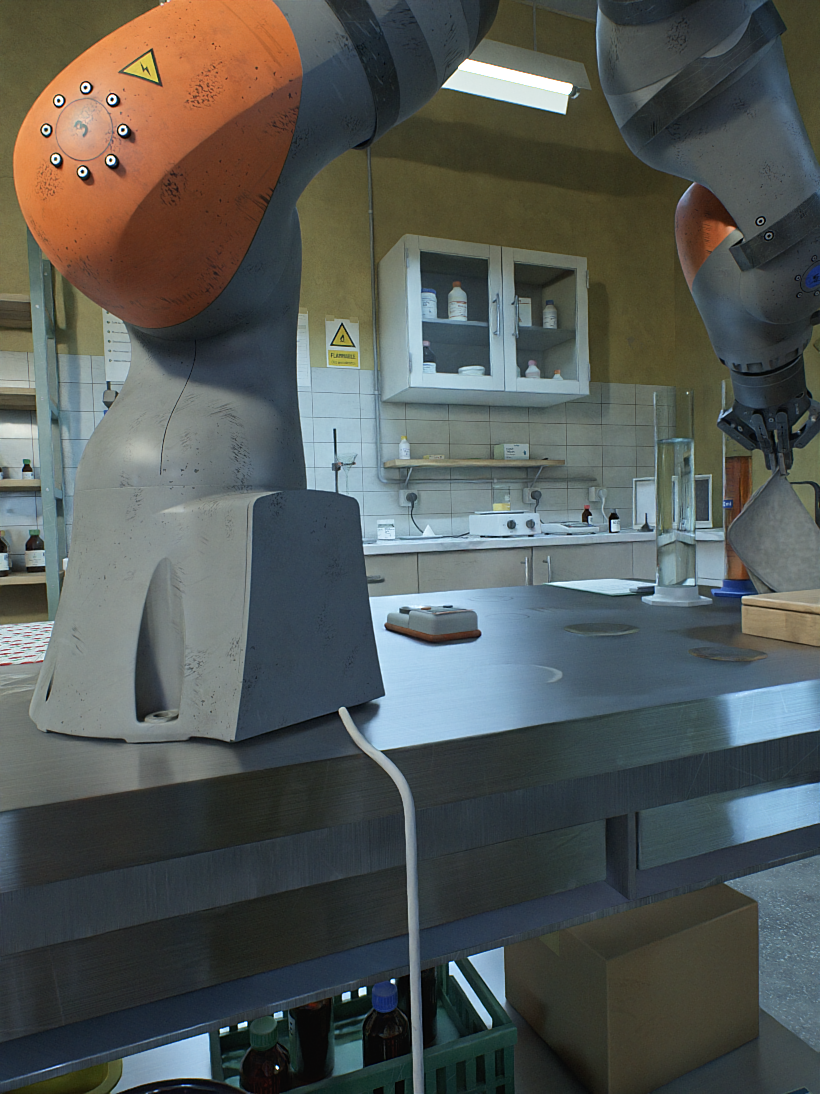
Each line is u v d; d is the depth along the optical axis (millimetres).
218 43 409
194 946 429
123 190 401
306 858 416
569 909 532
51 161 397
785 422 811
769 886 1783
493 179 3014
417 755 402
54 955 400
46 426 2122
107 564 450
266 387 522
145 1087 659
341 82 446
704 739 482
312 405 2751
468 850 498
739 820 594
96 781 360
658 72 548
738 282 657
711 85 540
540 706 474
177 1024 423
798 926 1609
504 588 1250
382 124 492
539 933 510
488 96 2095
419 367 2559
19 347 2369
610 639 716
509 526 2522
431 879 487
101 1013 410
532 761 431
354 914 467
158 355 536
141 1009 437
